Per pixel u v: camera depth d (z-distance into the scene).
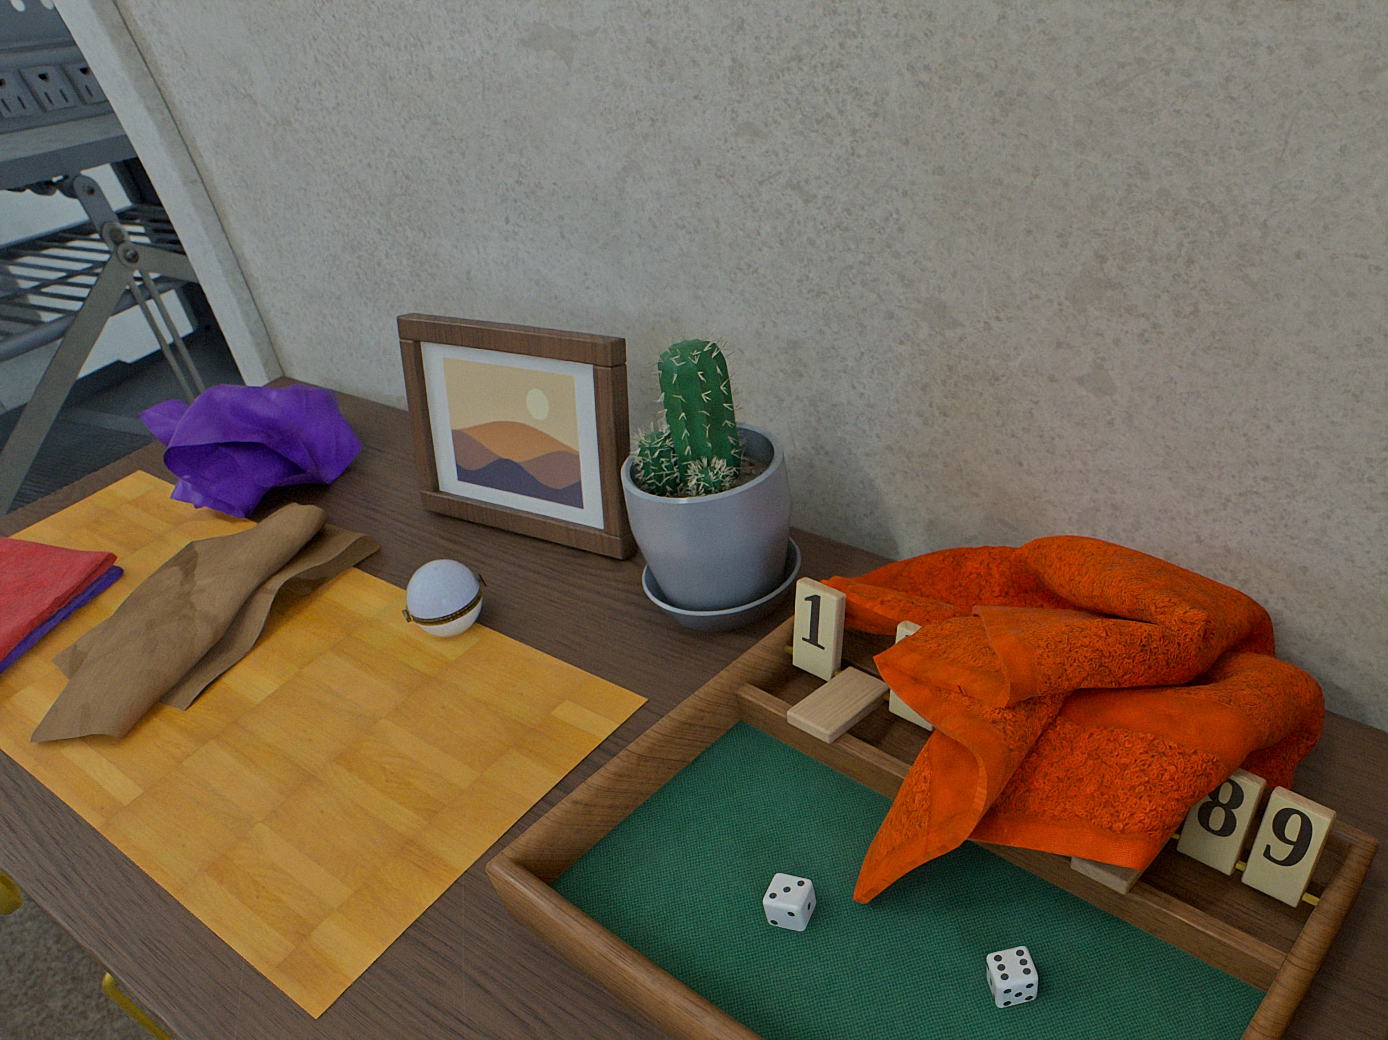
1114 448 0.502
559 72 0.490
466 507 0.603
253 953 0.389
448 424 0.582
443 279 0.643
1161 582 0.435
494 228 0.589
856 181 0.464
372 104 0.563
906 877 0.423
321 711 0.491
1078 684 0.373
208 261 0.735
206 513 0.626
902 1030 0.375
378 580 0.570
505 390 0.554
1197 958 0.401
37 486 1.168
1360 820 0.465
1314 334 0.417
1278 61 0.349
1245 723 0.386
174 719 0.484
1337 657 0.520
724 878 0.419
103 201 1.018
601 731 0.486
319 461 0.642
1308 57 0.343
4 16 0.902
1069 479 0.527
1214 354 0.445
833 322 0.527
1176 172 0.397
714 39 0.441
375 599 0.557
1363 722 0.539
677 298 0.563
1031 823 0.383
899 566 0.557
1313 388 0.434
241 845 0.428
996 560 0.544
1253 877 0.405
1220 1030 0.379
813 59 0.429
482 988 0.387
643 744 0.435
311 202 0.653
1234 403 0.456
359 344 0.739
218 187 0.693
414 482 0.649
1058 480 0.530
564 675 0.514
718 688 0.462
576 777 0.466
